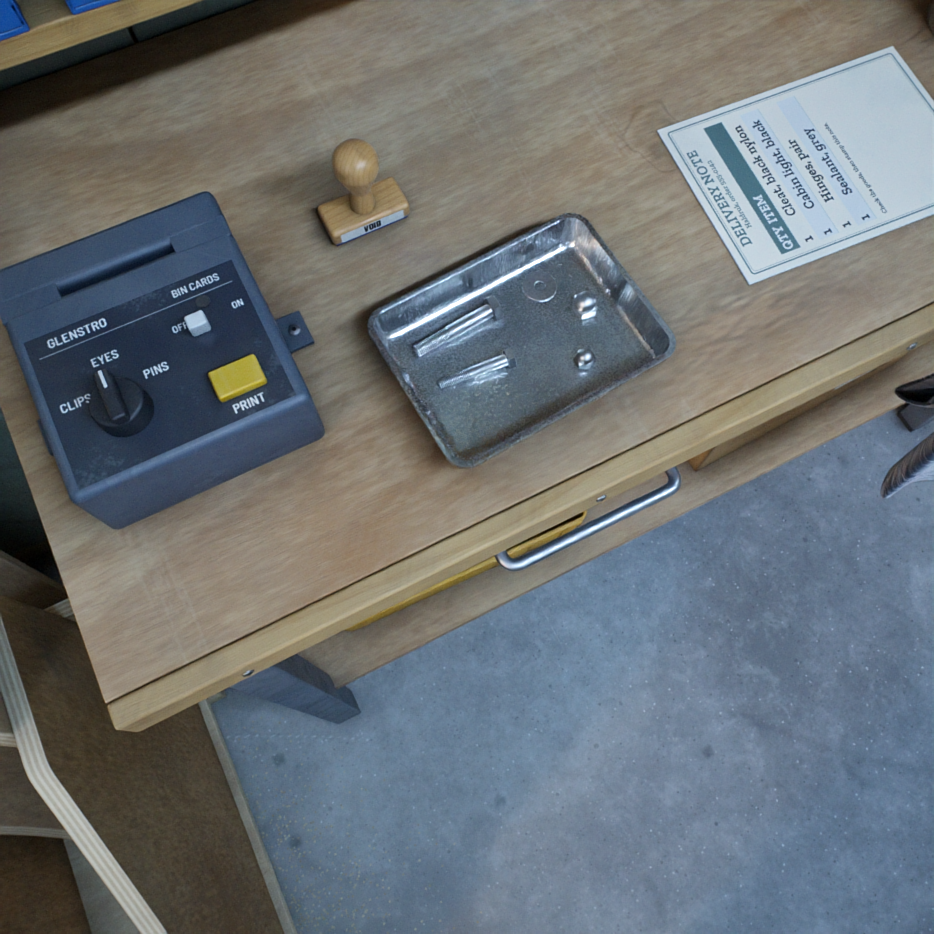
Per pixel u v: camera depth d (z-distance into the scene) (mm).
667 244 629
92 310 528
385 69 681
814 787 1311
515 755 1322
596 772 1315
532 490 564
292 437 545
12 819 962
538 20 699
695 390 589
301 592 540
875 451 1496
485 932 1242
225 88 673
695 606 1402
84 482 490
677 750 1327
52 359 516
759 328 606
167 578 543
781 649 1380
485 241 628
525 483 566
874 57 685
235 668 524
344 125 663
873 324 607
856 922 1251
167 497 537
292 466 568
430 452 572
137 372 513
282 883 1261
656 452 573
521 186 645
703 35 695
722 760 1323
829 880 1268
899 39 694
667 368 595
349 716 1299
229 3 701
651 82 678
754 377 593
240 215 634
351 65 682
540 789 1306
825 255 625
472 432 574
